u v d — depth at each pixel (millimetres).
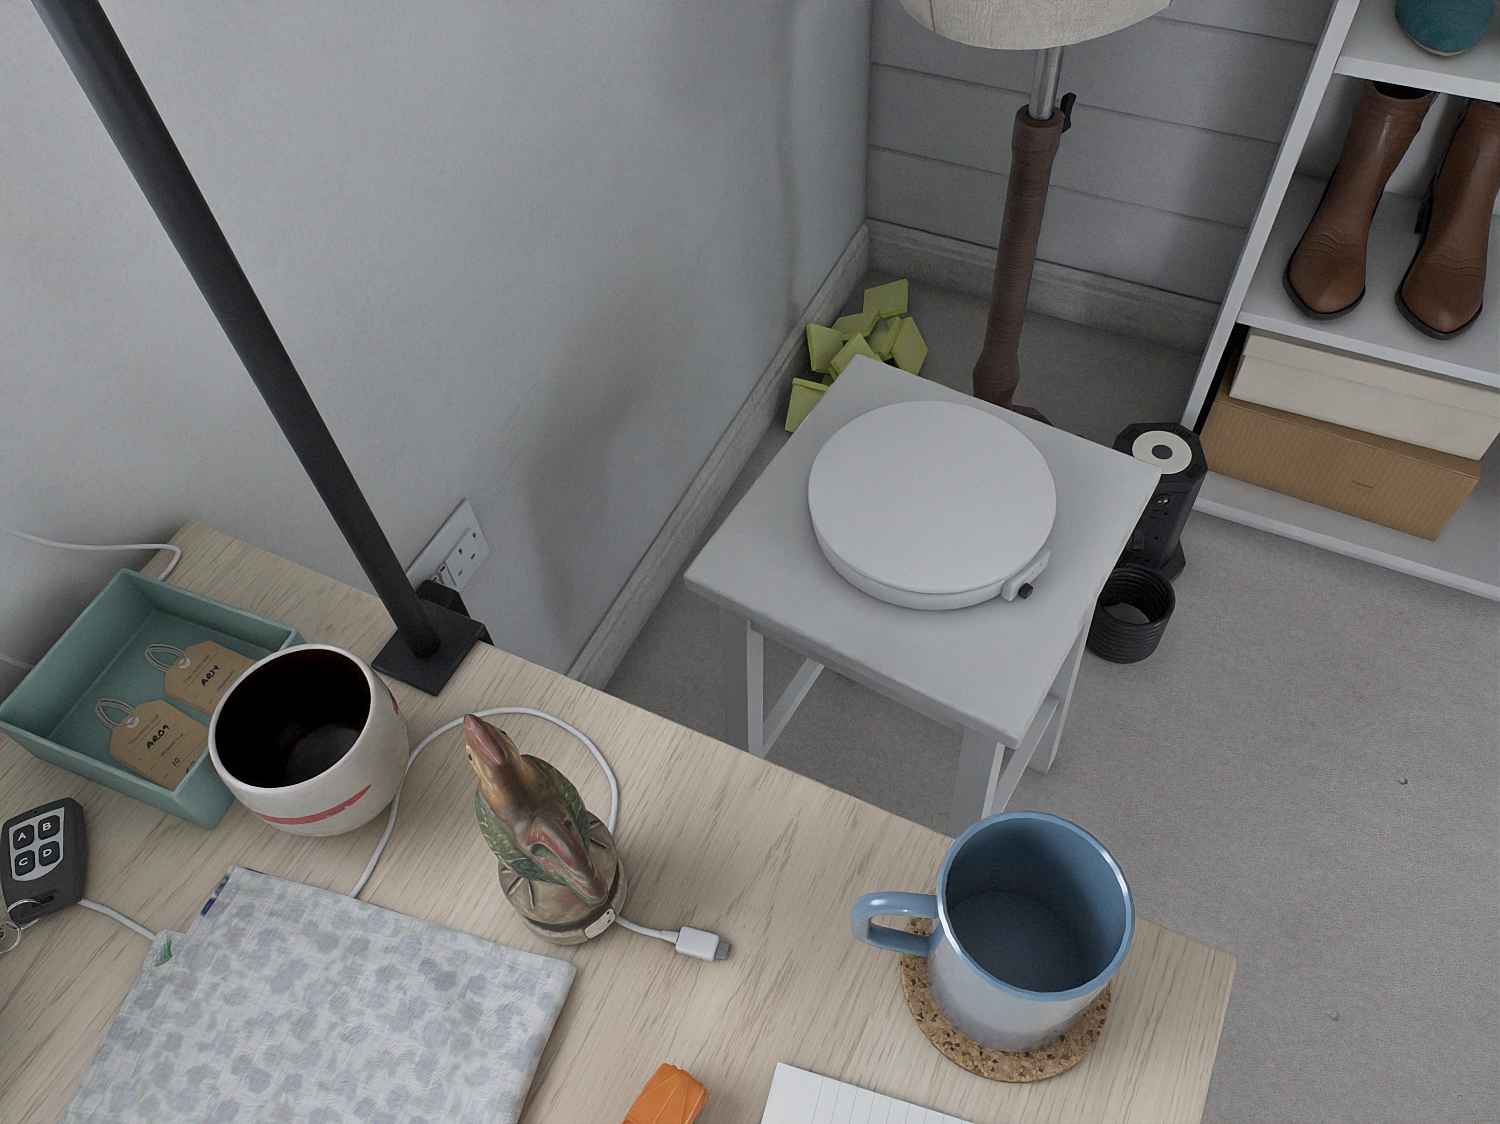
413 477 979
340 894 573
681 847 582
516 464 1130
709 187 1323
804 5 1399
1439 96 1327
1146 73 1510
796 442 986
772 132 1437
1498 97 1032
